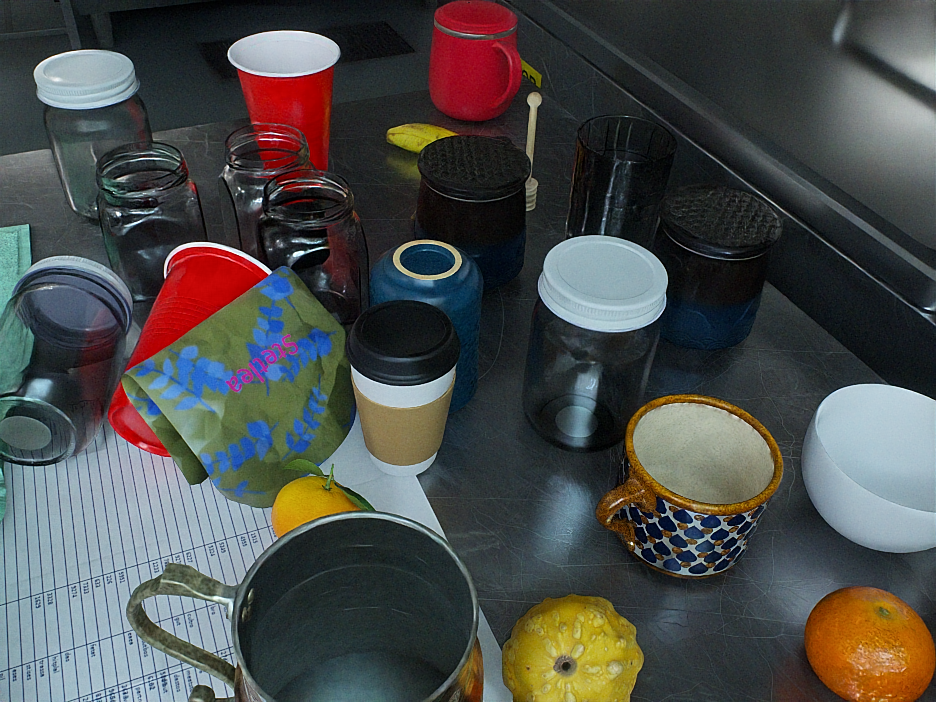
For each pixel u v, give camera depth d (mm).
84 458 547
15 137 2536
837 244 738
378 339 486
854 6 1090
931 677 425
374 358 473
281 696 436
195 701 378
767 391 628
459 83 880
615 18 1016
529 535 521
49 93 654
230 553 500
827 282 754
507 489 547
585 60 1009
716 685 455
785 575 509
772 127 824
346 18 3357
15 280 672
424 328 496
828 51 974
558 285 492
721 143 837
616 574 503
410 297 530
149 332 541
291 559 351
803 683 458
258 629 365
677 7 1055
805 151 790
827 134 819
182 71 2928
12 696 430
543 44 1081
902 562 520
